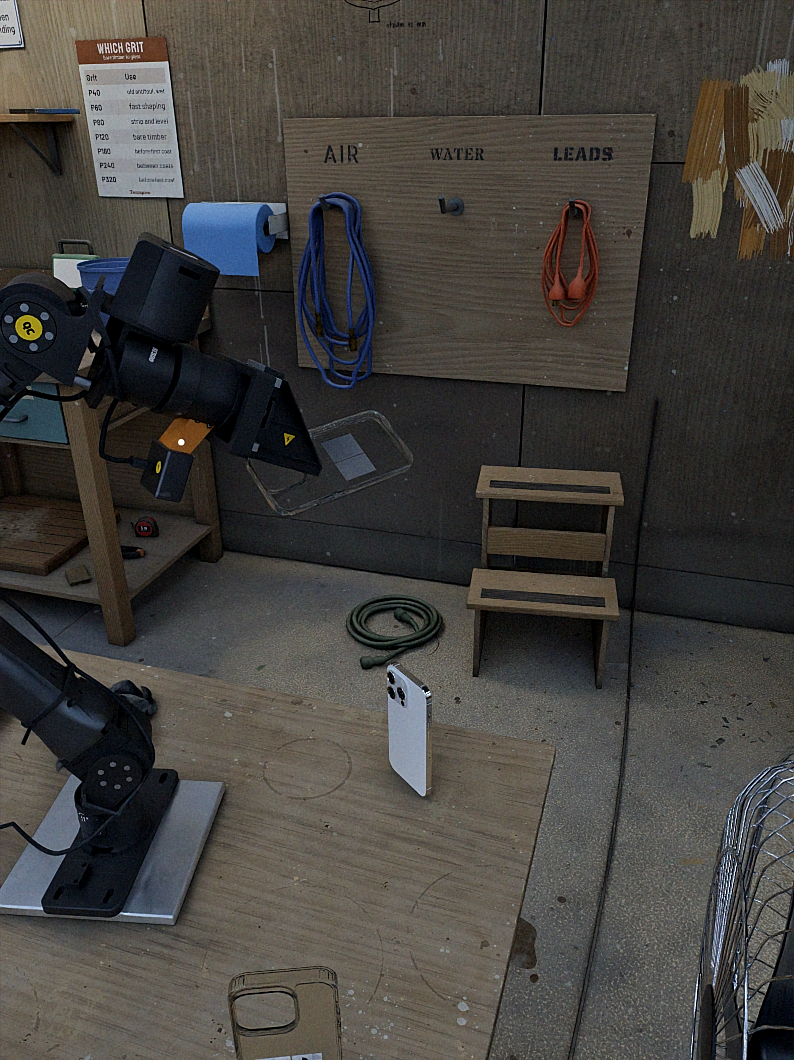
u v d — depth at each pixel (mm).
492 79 2134
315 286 2368
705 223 2123
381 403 2613
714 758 2045
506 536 2346
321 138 2307
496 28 2084
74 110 2399
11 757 989
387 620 2626
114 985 725
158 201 2556
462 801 917
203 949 756
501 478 2386
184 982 727
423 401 2567
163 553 2727
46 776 959
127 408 2486
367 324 2441
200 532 2865
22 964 744
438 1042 677
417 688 866
